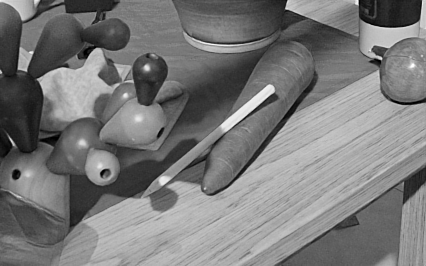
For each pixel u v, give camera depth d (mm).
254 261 651
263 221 688
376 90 911
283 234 674
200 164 769
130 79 926
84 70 844
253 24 977
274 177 751
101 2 1102
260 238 667
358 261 1949
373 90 911
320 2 1149
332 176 754
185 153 785
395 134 824
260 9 965
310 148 798
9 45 575
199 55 987
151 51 995
